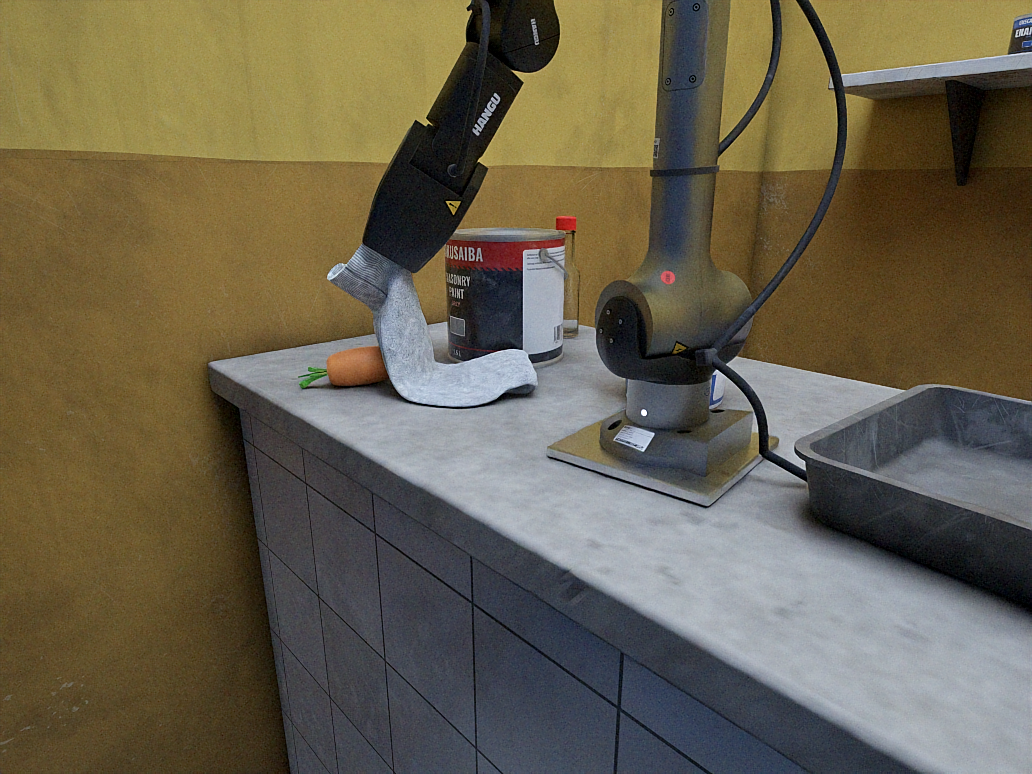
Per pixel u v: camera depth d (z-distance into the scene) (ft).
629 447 1.619
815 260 5.214
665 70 1.437
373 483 1.771
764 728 0.978
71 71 2.179
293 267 2.851
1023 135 4.105
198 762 3.082
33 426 2.333
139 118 2.340
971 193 4.366
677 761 1.269
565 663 1.468
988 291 4.411
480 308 2.471
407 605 1.993
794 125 5.115
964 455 1.702
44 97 2.147
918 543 1.215
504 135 3.473
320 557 2.446
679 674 1.083
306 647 2.789
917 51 4.422
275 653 3.155
